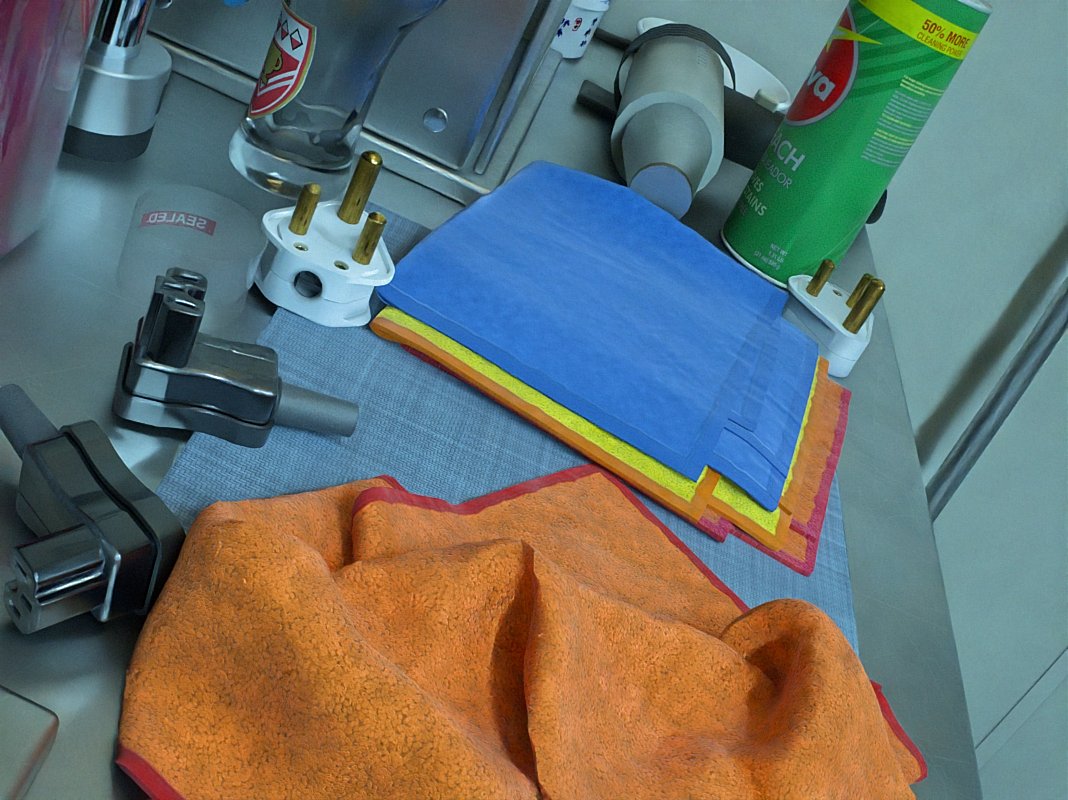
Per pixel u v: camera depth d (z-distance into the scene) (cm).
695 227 68.5
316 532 35.1
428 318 46.4
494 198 55.5
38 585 27.8
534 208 56.3
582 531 41.2
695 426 46.9
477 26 54.2
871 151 62.4
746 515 45.7
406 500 36.9
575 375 46.7
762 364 53.3
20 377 36.3
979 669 121.3
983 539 113.6
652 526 43.4
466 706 31.8
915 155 96.8
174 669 28.9
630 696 34.7
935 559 50.9
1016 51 91.4
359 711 27.3
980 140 95.3
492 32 54.2
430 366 45.9
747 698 36.4
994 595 116.6
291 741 27.7
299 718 27.6
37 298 39.6
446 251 49.3
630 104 64.8
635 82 68.4
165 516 30.2
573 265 52.8
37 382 36.5
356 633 28.4
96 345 39.1
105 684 29.2
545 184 58.5
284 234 44.4
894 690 42.5
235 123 55.4
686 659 36.0
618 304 51.8
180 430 37.6
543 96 71.9
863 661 43.1
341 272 43.9
